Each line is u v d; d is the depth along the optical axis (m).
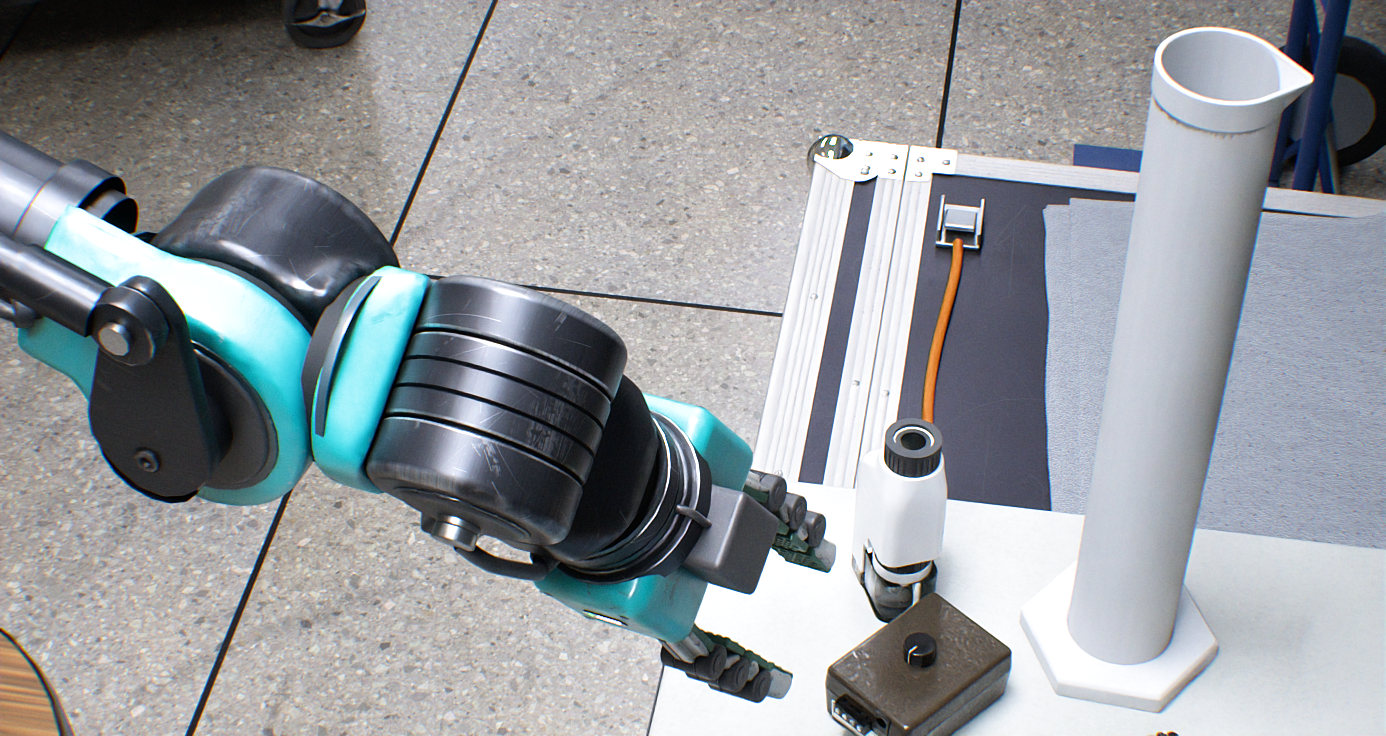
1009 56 3.170
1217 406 1.055
